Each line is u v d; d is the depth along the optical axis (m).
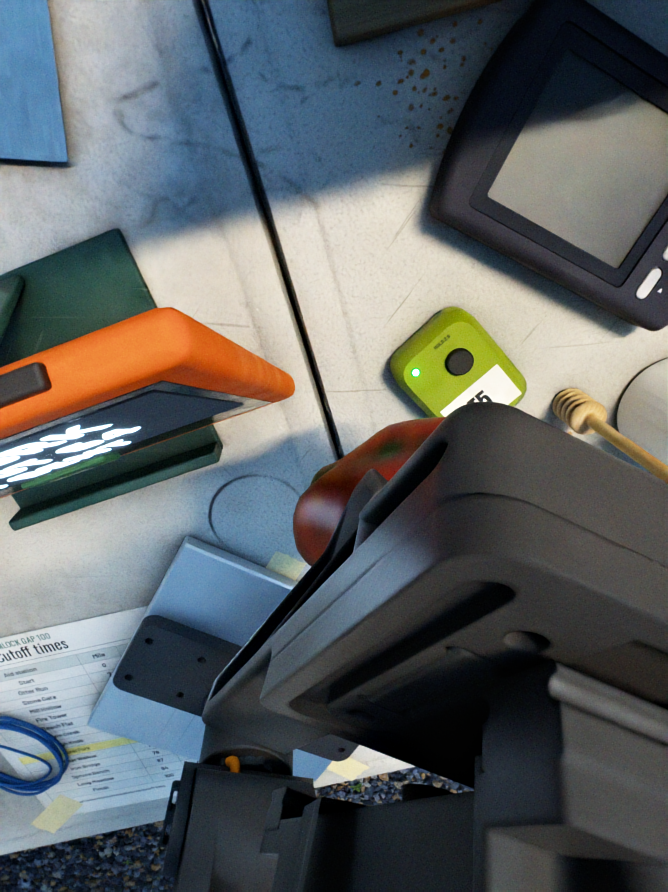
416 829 0.054
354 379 0.303
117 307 0.276
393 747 0.068
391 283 0.280
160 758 0.443
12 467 0.193
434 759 0.070
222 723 0.106
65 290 0.271
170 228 0.265
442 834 0.050
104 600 0.369
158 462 0.312
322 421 0.316
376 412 0.312
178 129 0.247
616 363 0.303
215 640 0.367
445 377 0.282
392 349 0.296
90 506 0.335
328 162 0.254
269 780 0.291
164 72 0.238
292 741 0.103
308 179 0.258
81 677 0.399
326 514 0.170
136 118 0.244
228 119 0.247
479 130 0.228
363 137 0.250
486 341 0.274
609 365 0.303
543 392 0.310
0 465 0.179
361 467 0.172
